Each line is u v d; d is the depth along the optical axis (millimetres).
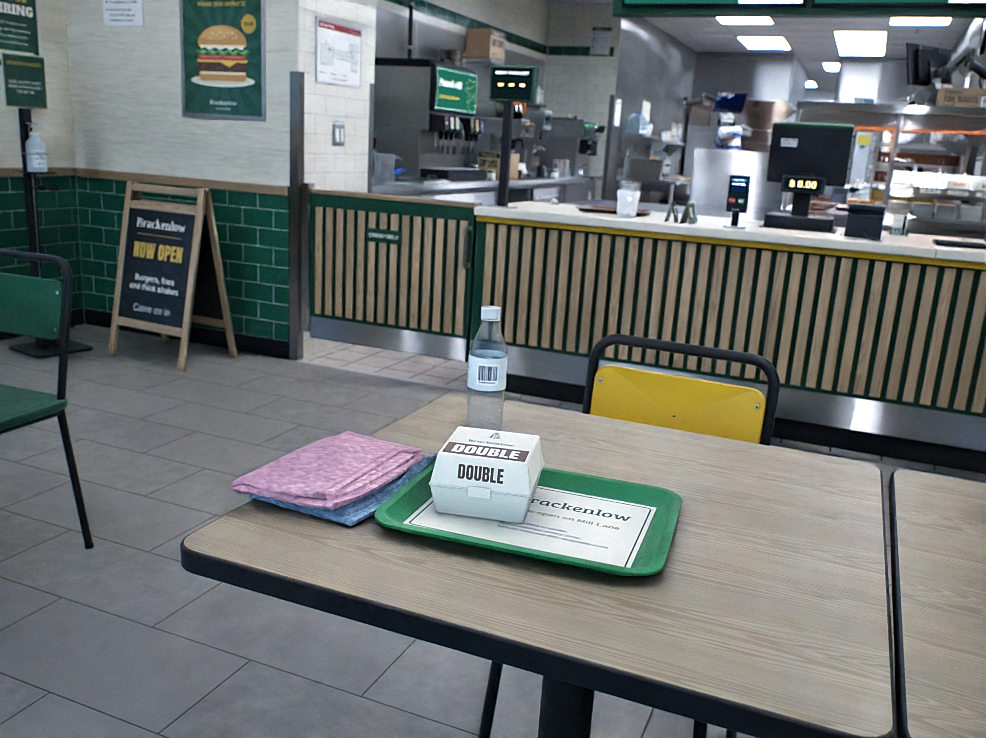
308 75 4482
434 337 4461
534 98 4070
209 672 2008
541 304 4201
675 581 976
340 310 4636
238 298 4838
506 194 4224
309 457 1191
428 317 4439
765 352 3820
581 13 9657
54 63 4879
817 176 3950
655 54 11110
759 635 876
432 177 6457
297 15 4335
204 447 3408
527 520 1102
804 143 3910
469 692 1992
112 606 2256
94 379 4210
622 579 973
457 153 7036
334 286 4633
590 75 9762
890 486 1335
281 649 2113
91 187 5085
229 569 960
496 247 4230
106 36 4822
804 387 3805
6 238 4761
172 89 4724
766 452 1423
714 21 10314
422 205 4332
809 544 1091
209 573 973
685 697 781
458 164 7084
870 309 3618
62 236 5093
